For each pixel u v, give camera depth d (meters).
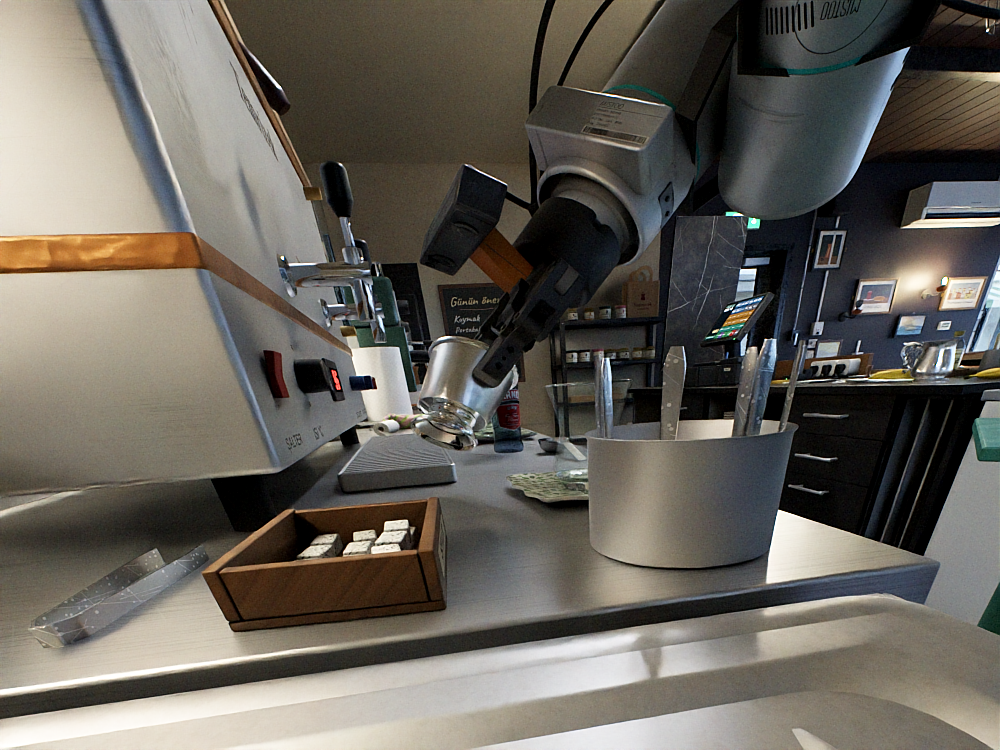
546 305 0.341
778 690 0.144
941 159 3.858
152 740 0.134
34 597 0.252
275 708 0.144
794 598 0.214
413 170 3.338
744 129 0.328
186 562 0.270
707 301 2.890
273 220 0.448
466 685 0.149
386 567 0.191
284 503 0.440
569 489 0.397
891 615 0.173
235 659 0.178
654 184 0.340
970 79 2.589
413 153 3.187
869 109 0.308
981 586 1.307
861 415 1.530
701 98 0.317
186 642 0.193
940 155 3.778
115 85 0.213
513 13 2.043
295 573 0.187
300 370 0.406
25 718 0.145
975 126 3.334
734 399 2.345
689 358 3.073
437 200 3.446
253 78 0.481
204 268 0.251
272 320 0.367
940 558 1.400
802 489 1.776
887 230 4.110
